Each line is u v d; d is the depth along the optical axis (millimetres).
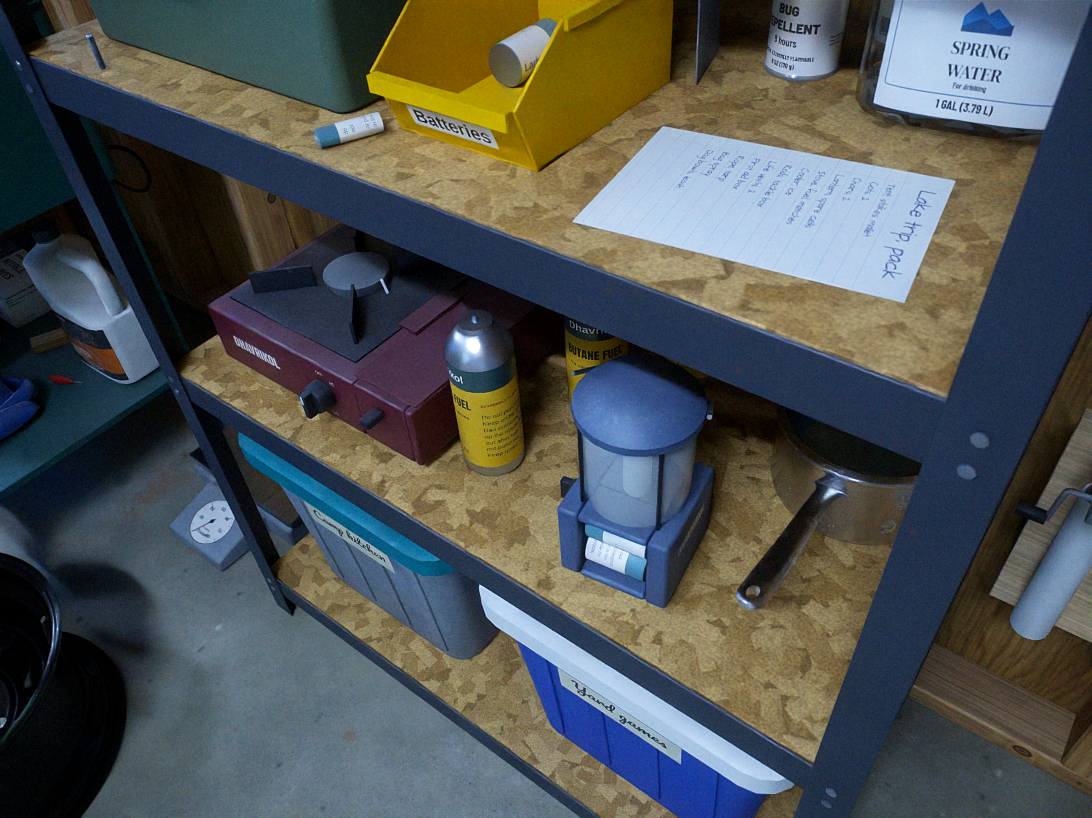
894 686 547
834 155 573
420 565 992
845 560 816
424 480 921
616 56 599
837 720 610
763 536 842
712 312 459
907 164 559
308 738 1285
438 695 1215
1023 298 346
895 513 788
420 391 883
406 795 1215
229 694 1345
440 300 987
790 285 471
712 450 928
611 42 587
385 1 640
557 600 802
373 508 930
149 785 1247
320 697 1332
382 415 892
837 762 644
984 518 423
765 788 796
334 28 613
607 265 495
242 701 1335
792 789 1093
